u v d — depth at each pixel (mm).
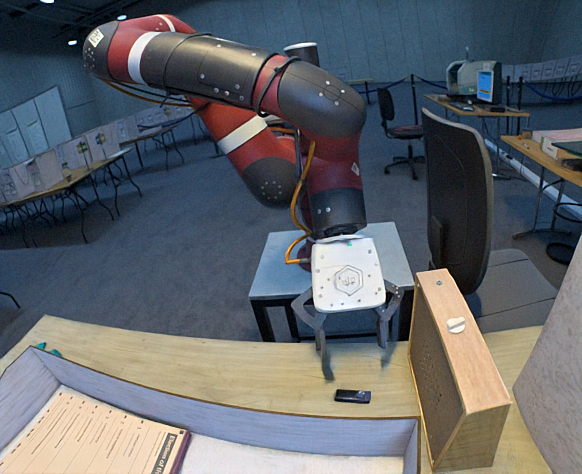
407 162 3253
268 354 547
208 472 351
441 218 803
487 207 557
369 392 429
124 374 539
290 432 335
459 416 237
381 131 5163
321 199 452
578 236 1714
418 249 2033
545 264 1571
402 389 429
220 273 2214
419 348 406
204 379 515
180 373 533
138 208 3844
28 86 14169
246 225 2810
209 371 530
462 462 278
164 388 504
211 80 357
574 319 241
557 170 1094
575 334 239
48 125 5905
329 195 446
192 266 2362
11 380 415
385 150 4122
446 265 795
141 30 391
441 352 306
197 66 353
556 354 265
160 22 466
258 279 939
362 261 438
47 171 3011
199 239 2737
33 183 3004
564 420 252
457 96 2999
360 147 4423
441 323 316
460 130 564
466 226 656
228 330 1702
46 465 342
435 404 318
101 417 410
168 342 609
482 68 2467
